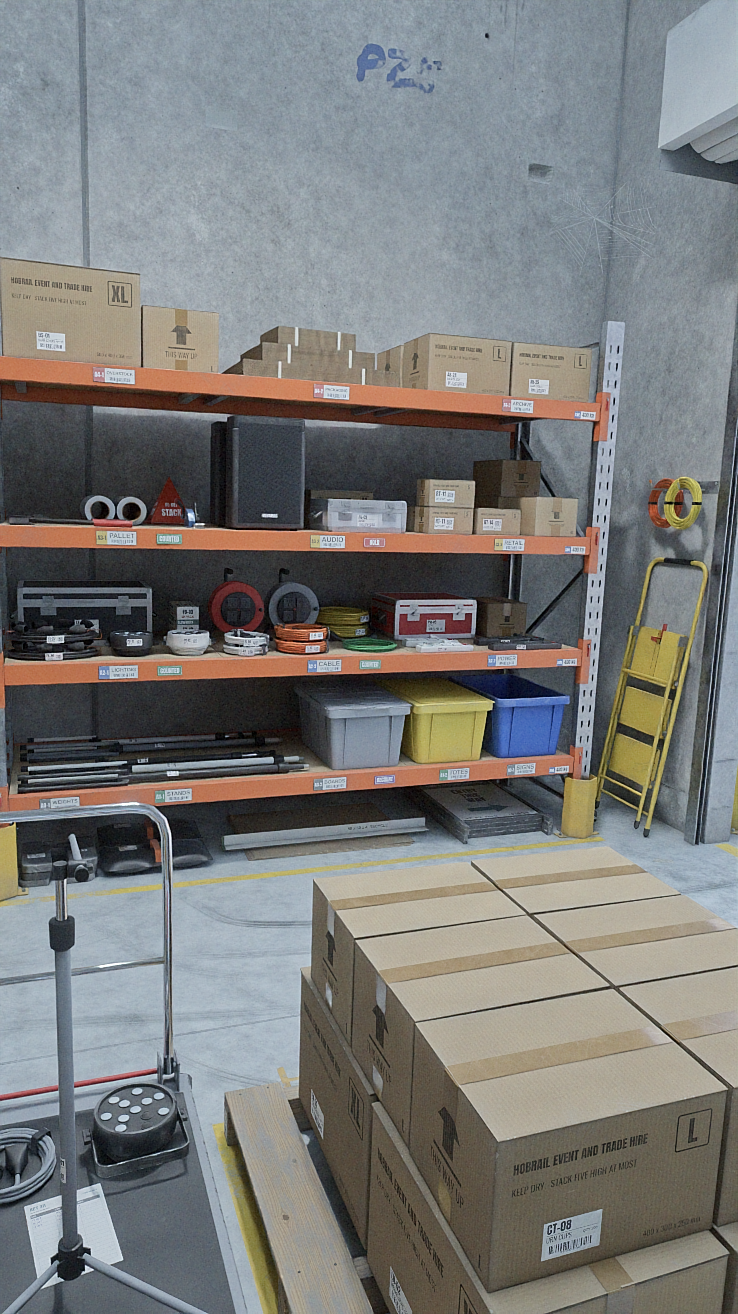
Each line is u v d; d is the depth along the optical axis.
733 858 4.235
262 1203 1.910
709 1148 1.399
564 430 5.094
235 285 4.370
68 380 3.355
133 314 3.432
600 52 4.775
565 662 4.288
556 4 4.651
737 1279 1.400
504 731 4.296
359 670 3.945
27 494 4.225
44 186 4.026
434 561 4.971
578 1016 1.573
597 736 5.235
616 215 4.930
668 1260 1.371
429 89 4.513
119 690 4.525
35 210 4.031
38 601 3.846
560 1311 1.285
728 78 3.380
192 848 3.948
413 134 4.526
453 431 4.874
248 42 4.200
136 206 4.164
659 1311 1.356
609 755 4.826
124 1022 2.759
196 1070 2.539
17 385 3.742
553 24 4.665
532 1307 1.283
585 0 4.699
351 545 3.833
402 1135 1.610
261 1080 2.505
